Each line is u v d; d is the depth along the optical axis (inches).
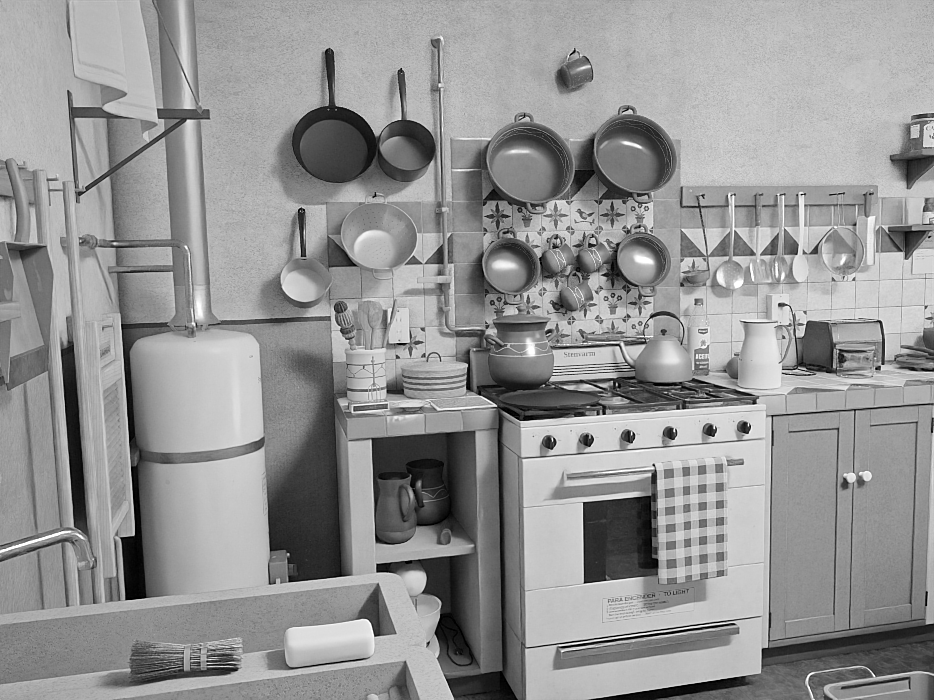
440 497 107.60
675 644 99.12
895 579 110.14
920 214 129.33
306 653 38.09
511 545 97.73
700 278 118.19
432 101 110.43
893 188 127.85
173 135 92.72
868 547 108.67
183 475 91.54
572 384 115.58
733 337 123.97
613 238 118.09
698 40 118.19
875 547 108.92
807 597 107.26
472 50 110.98
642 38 116.25
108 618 44.99
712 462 94.73
